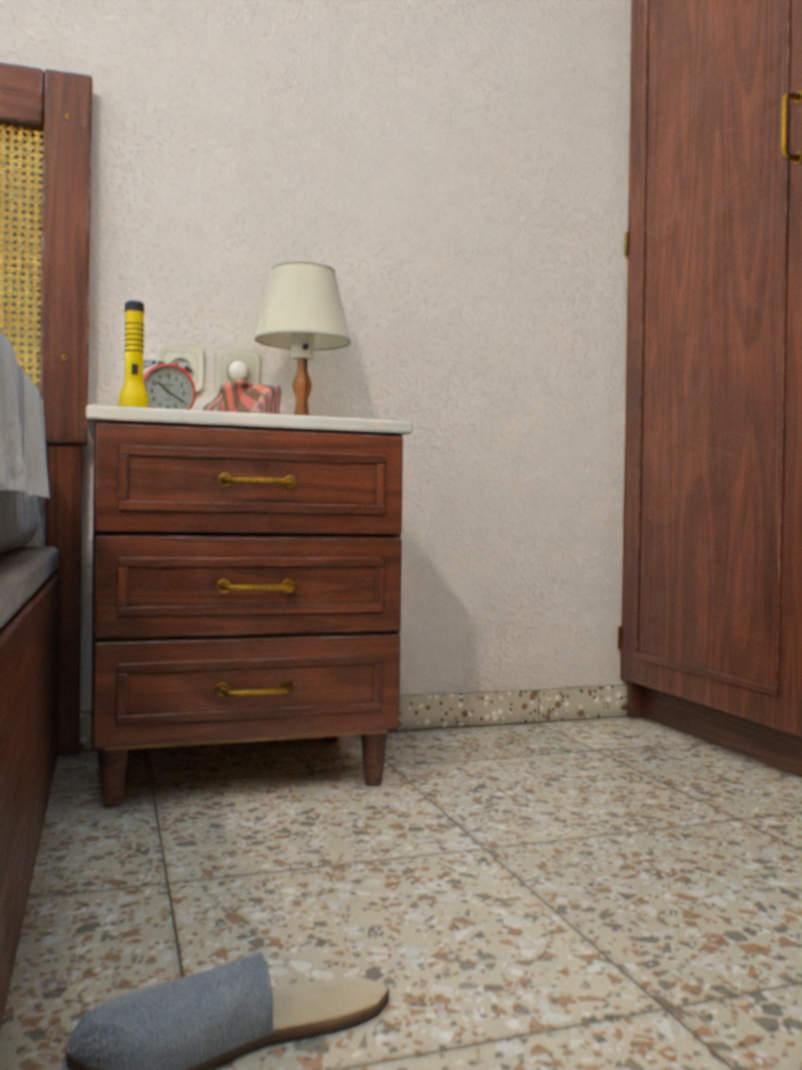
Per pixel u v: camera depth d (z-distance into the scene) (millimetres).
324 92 1734
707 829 1245
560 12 1890
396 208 1784
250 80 1689
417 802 1348
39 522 1588
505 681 1880
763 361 1534
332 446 1350
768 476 1520
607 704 1947
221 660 1302
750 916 969
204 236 1668
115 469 1253
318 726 1352
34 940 889
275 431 1323
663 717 1885
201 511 1289
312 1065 693
